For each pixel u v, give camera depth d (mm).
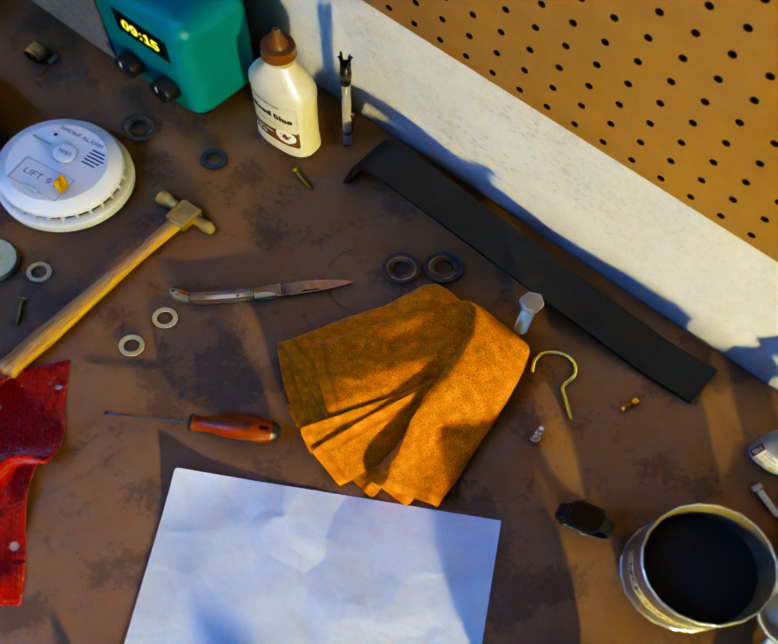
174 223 944
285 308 924
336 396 845
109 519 842
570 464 867
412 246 952
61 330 898
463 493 855
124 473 858
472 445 857
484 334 849
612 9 624
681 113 658
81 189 929
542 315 925
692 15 584
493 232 918
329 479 859
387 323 876
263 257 945
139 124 1004
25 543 831
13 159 942
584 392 894
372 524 842
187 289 930
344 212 966
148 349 905
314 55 984
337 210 967
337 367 860
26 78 1025
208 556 829
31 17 1057
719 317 869
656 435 879
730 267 799
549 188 887
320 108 1015
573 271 918
